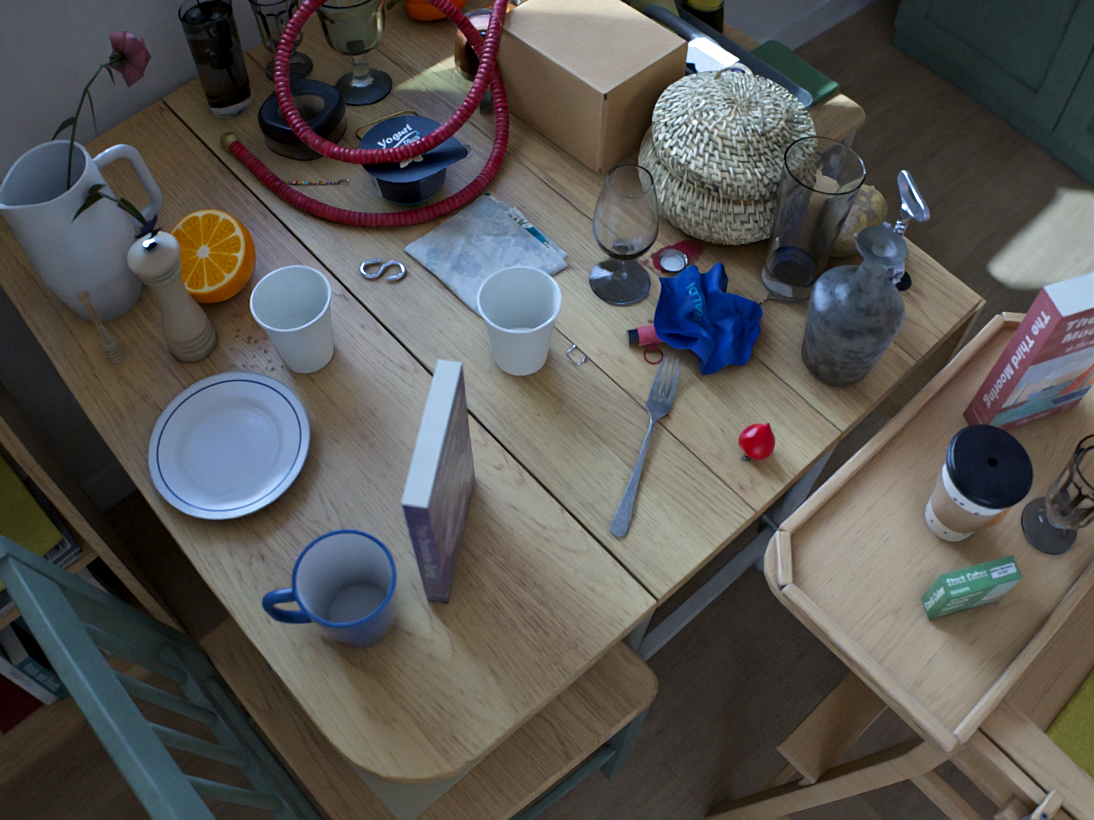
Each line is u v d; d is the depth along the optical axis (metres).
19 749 1.476
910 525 0.960
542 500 0.970
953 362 1.042
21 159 0.942
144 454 0.991
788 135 1.046
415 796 1.109
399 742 0.853
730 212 1.063
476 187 1.148
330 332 1.015
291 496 0.970
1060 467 0.993
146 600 1.459
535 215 1.147
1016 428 1.016
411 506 0.748
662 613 1.695
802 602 0.909
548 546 0.946
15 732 1.490
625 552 0.944
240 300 1.086
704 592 1.523
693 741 1.586
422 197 1.134
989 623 0.909
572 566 0.937
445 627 0.906
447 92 1.251
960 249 2.103
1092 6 1.902
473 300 1.076
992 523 0.960
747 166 1.031
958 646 0.898
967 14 2.183
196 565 0.932
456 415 0.817
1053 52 2.061
